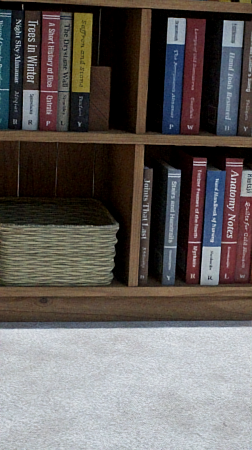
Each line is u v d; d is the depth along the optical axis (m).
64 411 1.556
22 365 1.755
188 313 2.065
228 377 1.744
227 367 1.795
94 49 2.228
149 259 2.179
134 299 2.038
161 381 1.708
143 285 2.033
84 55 1.916
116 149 2.184
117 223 2.014
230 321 2.081
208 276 2.056
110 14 2.218
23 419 1.517
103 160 2.285
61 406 1.576
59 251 1.980
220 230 2.041
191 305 2.063
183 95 1.969
